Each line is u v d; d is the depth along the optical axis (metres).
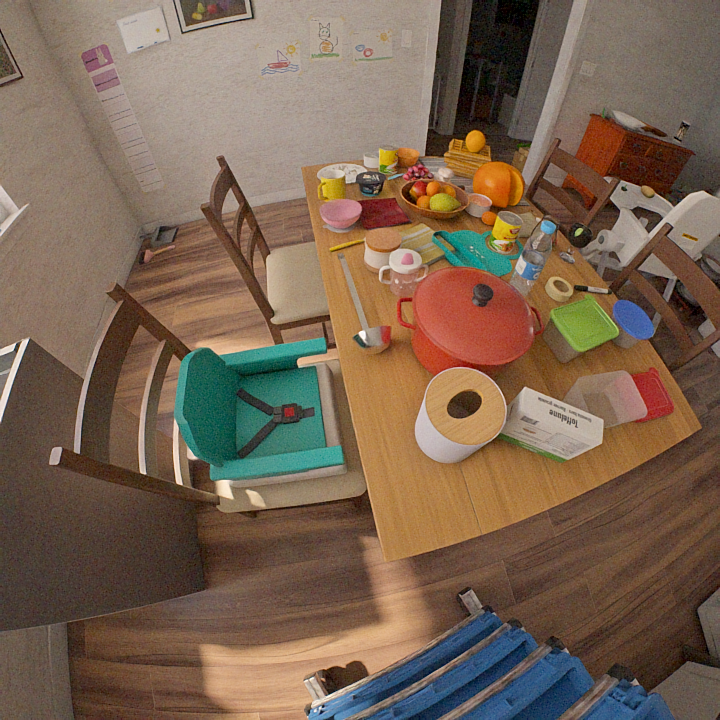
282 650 0.854
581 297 0.731
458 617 0.909
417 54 1.556
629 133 1.720
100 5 0.860
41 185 1.088
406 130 2.048
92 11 0.867
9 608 0.279
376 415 0.568
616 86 1.718
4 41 0.611
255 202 2.321
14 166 0.892
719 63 1.315
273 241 2.061
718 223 0.744
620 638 0.773
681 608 0.778
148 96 1.409
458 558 1.029
